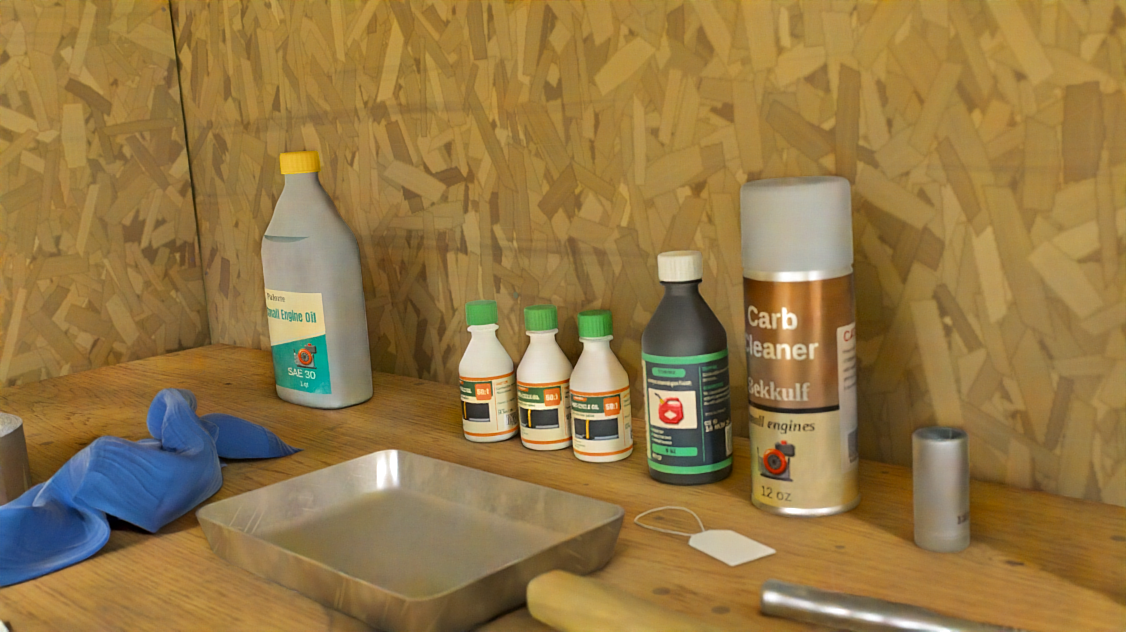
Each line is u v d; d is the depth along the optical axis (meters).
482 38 1.015
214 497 0.802
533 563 0.582
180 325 1.422
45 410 1.102
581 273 0.977
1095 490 0.701
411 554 0.666
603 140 0.935
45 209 1.298
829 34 0.776
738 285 0.864
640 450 0.843
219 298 1.422
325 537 0.703
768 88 0.817
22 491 0.838
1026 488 0.732
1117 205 0.665
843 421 0.683
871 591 0.580
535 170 0.995
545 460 0.834
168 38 1.386
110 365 1.363
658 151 0.897
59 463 0.915
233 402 1.081
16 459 0.833
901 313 0.773
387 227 1.157
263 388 1.131
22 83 1.271
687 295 0.750
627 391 0.820
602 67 0.922
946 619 0.512
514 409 0.895
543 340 0.853
